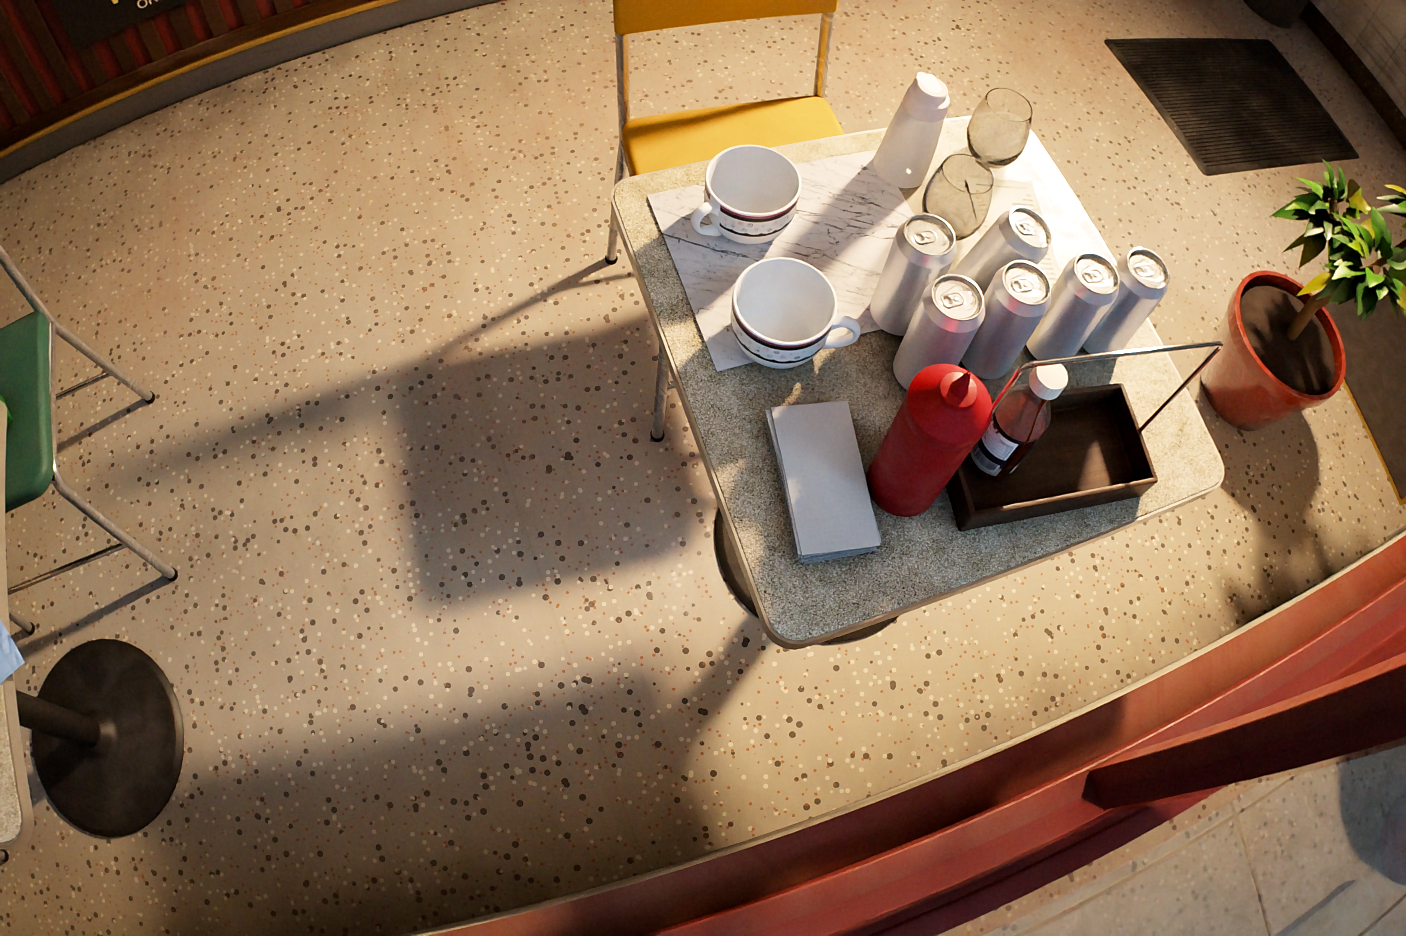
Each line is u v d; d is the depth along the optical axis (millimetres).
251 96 2163
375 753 1555
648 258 1082
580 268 1958
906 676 1651
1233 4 2588
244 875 1445
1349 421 1917
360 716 1579
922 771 1584
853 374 1034
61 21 1678
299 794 1515
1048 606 1711
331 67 2202
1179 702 1091
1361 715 532
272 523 1711
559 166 2069
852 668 1654
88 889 1393
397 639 1638
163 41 1929
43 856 1405
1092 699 1641
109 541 1675
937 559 954
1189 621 1706
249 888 1437
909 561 952
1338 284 1330
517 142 2096
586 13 2294
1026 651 1675
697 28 2280
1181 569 1749
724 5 1337
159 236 1976
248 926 1408
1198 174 2195
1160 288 916
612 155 2086
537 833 1518
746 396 1017
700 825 1537
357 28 2217
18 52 1689
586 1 2315
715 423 1003
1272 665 1054
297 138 2098
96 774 1463
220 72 2145
